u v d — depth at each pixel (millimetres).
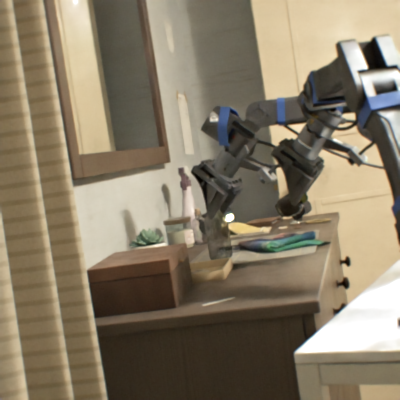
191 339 1351
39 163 1086
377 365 1073
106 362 1384
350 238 2799
